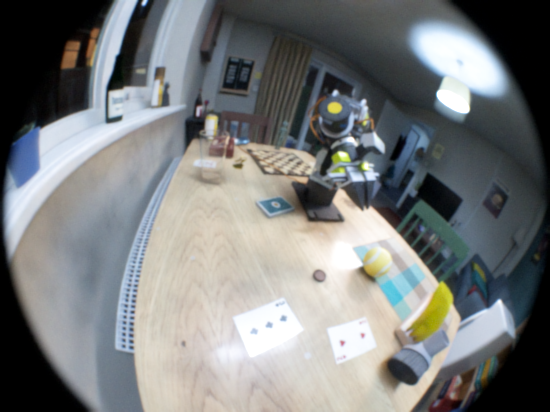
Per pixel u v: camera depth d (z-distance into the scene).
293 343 0.181
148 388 0.069
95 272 0.179
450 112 1.347
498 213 0.881
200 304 0.195
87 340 0.079
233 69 1.613
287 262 0.301
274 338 0.182
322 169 0.420
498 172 0.817
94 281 0.169
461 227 1.630
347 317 0.227
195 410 0.071
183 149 1.194
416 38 0.493
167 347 0.128
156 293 0.181
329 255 0.342
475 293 0.499
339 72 1.983
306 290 0.260
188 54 0.606
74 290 0.101
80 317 0.091
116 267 0.270
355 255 0.360
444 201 1.873
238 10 0.879
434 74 0.836
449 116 1.494
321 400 0.109
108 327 0.161
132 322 0.204
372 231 0.469
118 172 0.294
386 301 0.262
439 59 0.532
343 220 0.462
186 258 0.248
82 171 0.149
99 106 0.230
